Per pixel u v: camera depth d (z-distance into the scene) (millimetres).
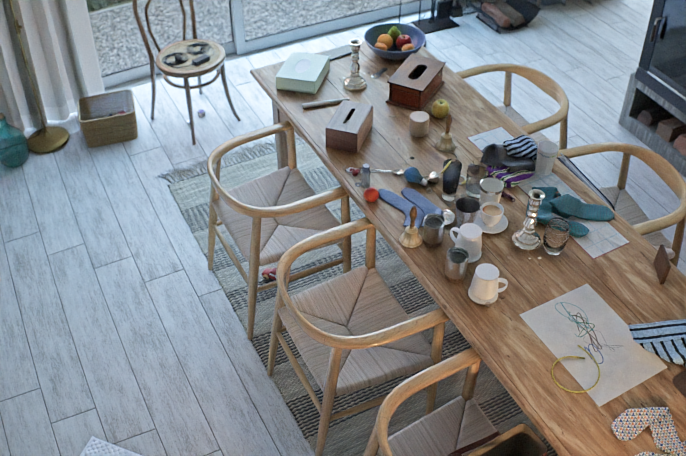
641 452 2017
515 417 3001
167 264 3692
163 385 3156
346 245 3195
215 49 4334
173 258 3722
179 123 4580
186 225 3899
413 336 2773
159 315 3448
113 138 4416
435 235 2617
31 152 4400
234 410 3063
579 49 5219
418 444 2431
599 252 2628
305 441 2950
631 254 2618
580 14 5633
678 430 2066
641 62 4155
